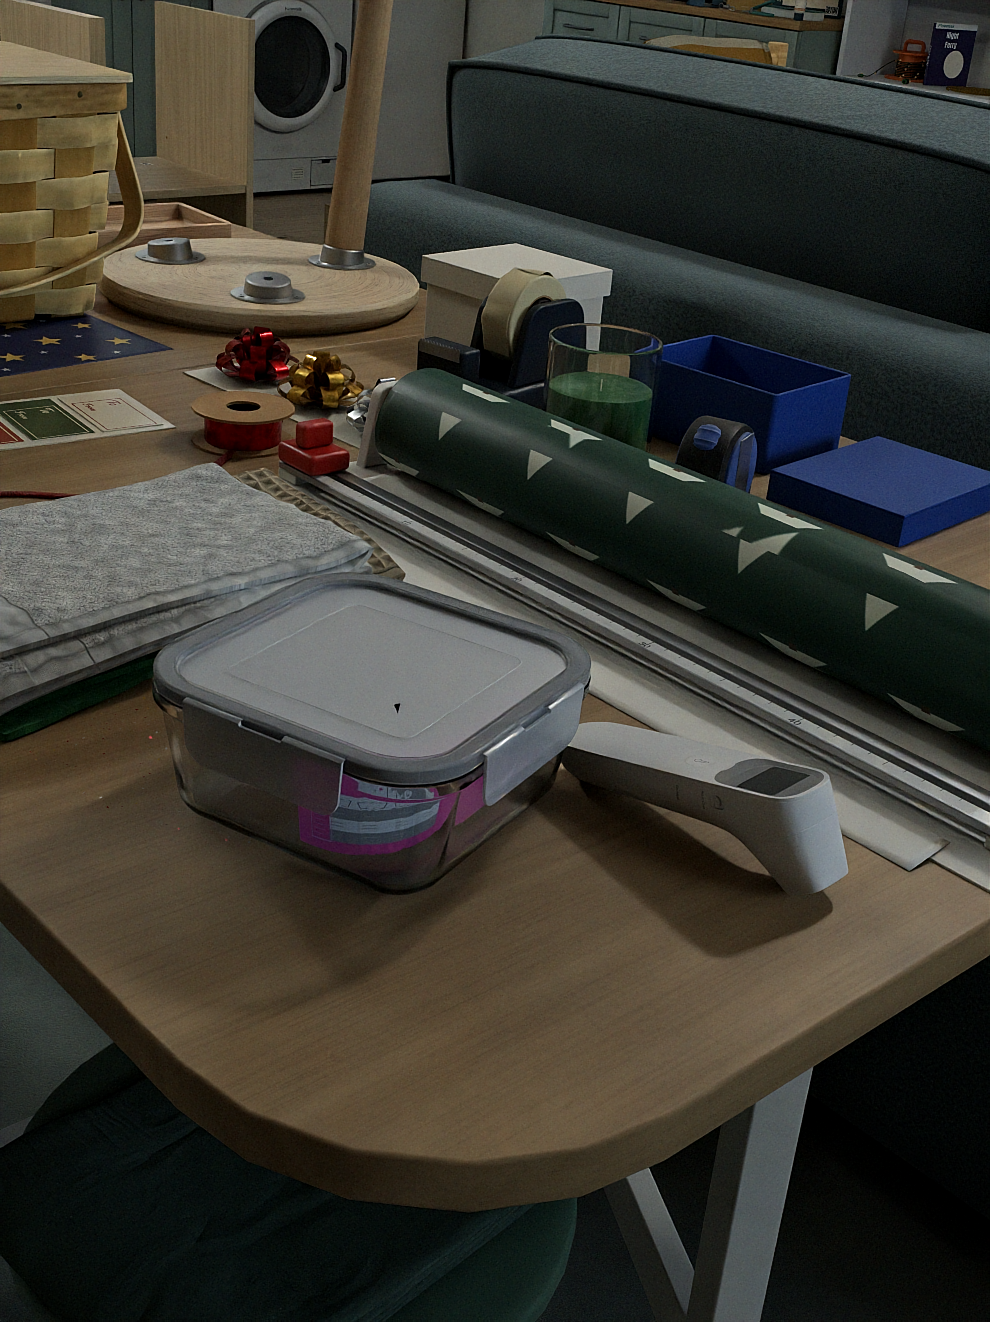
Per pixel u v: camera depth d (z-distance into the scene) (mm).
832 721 772
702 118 1551
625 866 674
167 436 1126
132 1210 838
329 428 1032
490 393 1018
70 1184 849
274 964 596
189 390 1227
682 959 618
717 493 882
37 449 1081
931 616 772
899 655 777
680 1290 1110
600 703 808
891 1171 1573
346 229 1531
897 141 1401
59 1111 925
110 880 636
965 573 1008
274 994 580
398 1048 559
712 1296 1017
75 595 774
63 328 1358
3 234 1299
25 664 734
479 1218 853
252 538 856
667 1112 540
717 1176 1001
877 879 680
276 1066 545
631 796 706
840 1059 1511
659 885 663
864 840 707
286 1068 545
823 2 4804
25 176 1287
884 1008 622
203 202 3587
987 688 745
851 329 1339
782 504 1095
